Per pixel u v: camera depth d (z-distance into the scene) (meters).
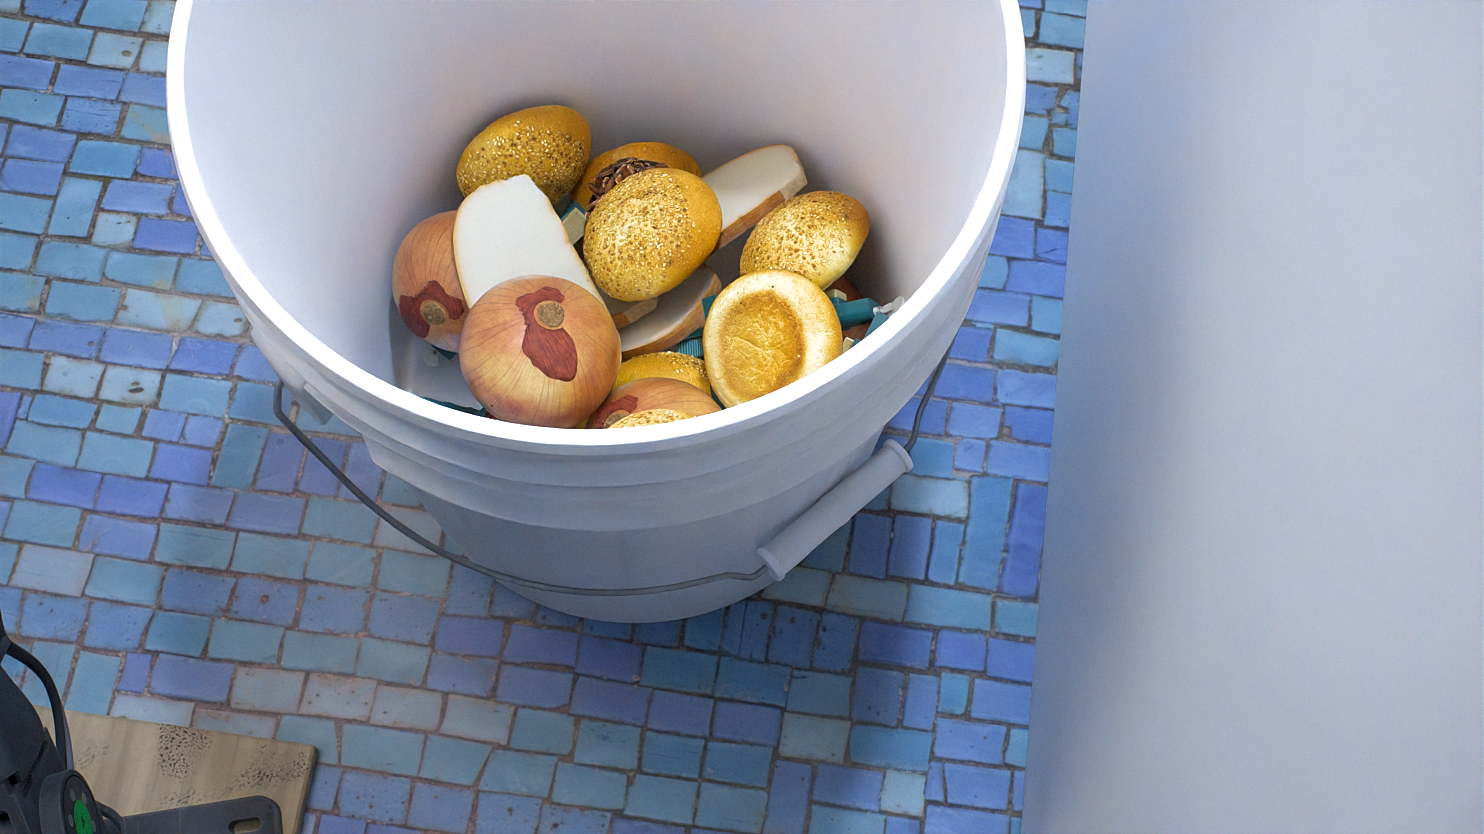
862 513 0.887
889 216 0.804
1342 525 0.425
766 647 0.861
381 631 0.860
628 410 0.766
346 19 0.696
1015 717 0.852
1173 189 0.682
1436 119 0.398
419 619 0.862
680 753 0.842
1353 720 0.398
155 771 0.823
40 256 0.925
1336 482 0.434
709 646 0.861
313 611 0.862
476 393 0.755
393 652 0.856
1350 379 0.434
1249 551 0.504
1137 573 0.651
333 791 0.832
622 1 0.788
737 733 0.846
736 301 0.780
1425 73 0.410
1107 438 0.749
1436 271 0.385
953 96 0.662
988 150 0.587
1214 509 0.550
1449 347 0.371
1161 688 0.588
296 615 0.861
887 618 0.868
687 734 0.846
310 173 0.715
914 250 0.768
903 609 0.870
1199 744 0.529
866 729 0.849
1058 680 0.787
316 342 0.532
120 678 0.849
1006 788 0.840
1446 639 0.351
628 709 0.849
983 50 0.609
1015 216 0.947
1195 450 0.586
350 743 0.840
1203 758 0.522
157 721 0.842
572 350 0.742
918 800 0.837
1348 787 0.395
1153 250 0.705
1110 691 0.670
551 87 0.845
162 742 0.828
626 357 0.852
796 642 0.863
